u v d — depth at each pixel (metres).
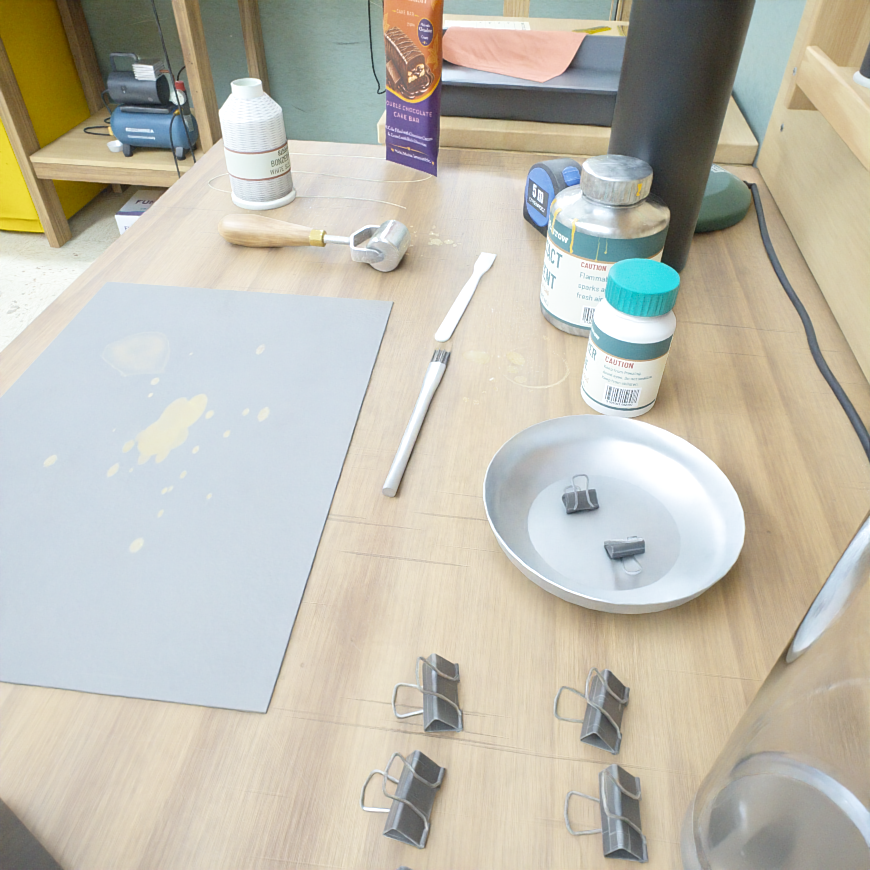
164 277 0.621
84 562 0.387
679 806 0.297
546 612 0.368
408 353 0.538
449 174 0.797
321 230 0.642
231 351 0.535
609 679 0.325
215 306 0.582
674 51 0.501
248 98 0.669
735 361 0.534
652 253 0.513
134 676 0.337
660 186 0.562
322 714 0.326
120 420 0.475
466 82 0.839
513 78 0.992
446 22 1.252
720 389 0.508
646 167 0.505
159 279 0.618
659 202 0.521
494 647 0.352
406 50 0.720
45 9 2.387
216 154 0.836
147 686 0.333
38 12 2.356
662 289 0.426
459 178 0.788
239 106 0.668
